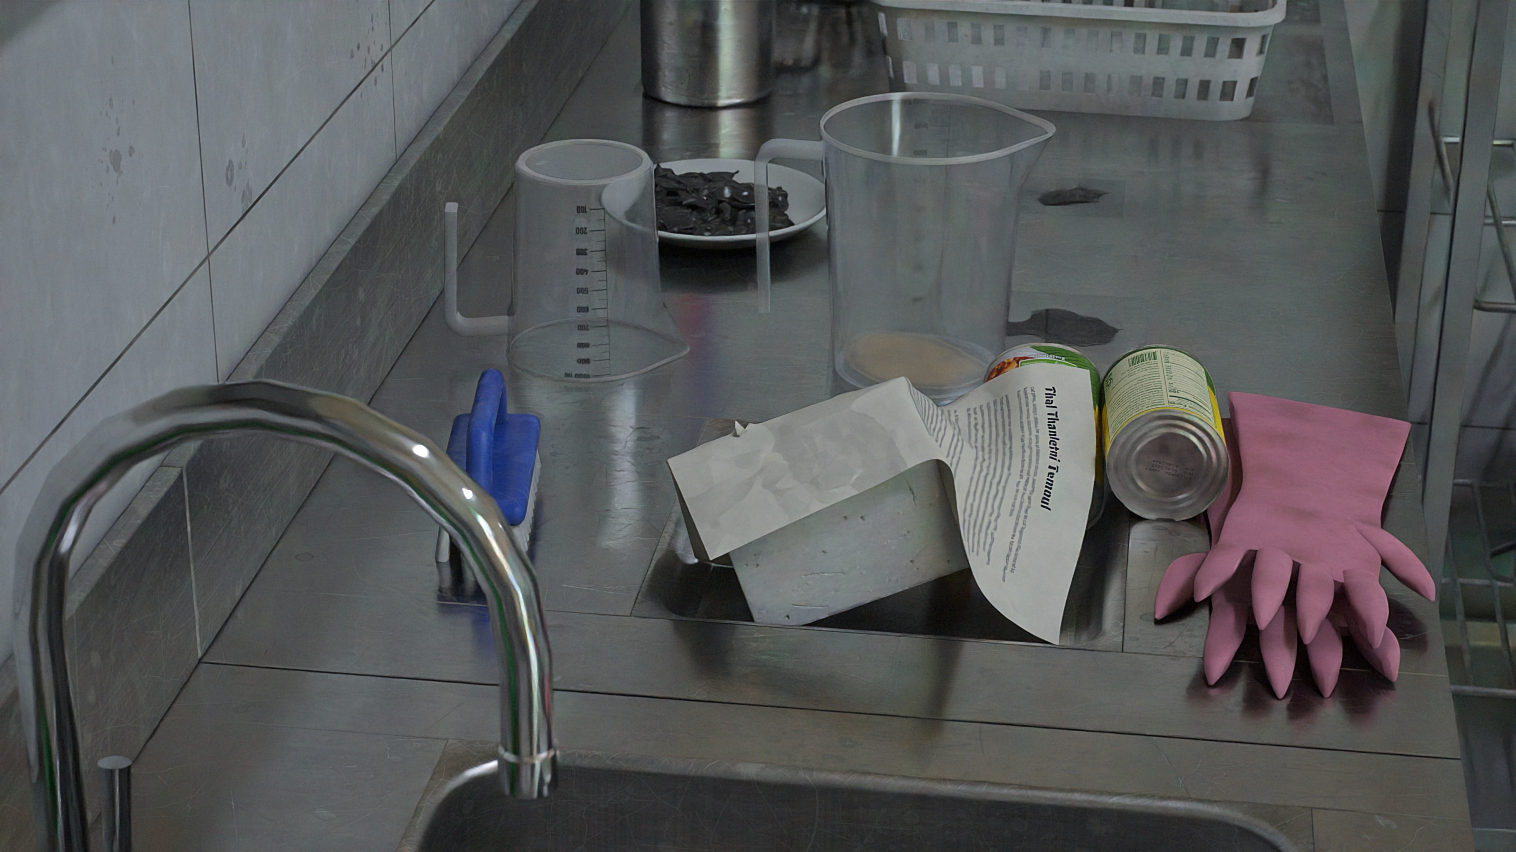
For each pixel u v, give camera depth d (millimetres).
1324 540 1683
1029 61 2479
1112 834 1480
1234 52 2651
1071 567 1727
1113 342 2027
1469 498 3273
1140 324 2057
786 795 1498
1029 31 2464
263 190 1708
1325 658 1584
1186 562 1683
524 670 1128
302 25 1766
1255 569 1617
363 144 1921
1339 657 1588
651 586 1689
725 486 1671
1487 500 3271
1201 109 2476
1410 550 1686
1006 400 1806
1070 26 2455
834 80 2575
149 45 1497
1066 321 2062
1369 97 3100
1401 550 1681
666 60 2490
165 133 1531
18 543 1142
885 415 1678
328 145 1839
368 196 1942
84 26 1404
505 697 1136
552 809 1521
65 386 1410
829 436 1680
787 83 2566
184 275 1576
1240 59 2447
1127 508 1786
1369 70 3087
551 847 1531
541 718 1139
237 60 1644
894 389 1699
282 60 1729
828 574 1675
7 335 1332
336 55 1844
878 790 1491
